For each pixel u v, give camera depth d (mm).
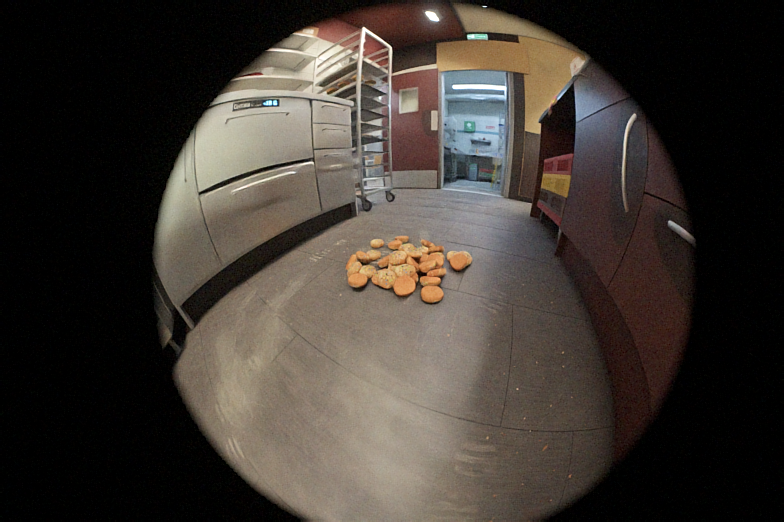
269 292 481
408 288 482
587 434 129
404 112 1839
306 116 507
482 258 671
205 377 147
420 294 497
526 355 317
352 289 512
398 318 422
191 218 203
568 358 287
